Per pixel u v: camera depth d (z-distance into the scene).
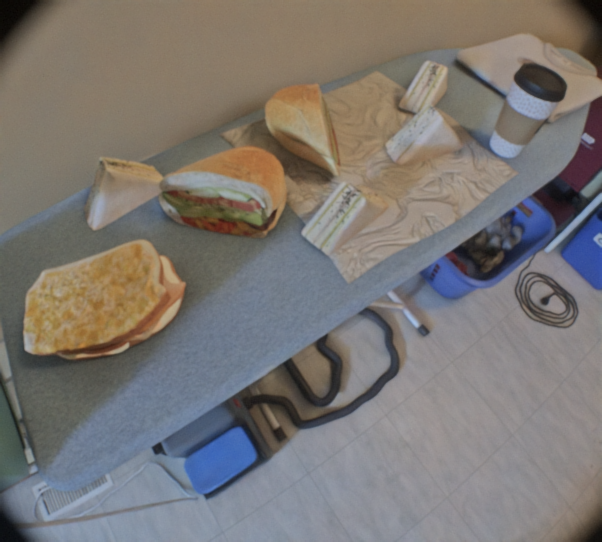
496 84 0.497
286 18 0.411
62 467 0.255
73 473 0.254
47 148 0.360
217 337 0.313
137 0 0.303
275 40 0.428
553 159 0.430
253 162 0.338
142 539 0.894
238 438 0.864
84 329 0.267
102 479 0.974
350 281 0.339
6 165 0.342
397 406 1.087
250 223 0.355
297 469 0.999
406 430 1.050
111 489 0.959
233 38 0.395
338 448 1.027
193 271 0.347
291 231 0.371
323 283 0.340
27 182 0.373
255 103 0.489
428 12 0.529
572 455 0.990
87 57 0.316
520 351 1.168
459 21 0.585
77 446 0.264
